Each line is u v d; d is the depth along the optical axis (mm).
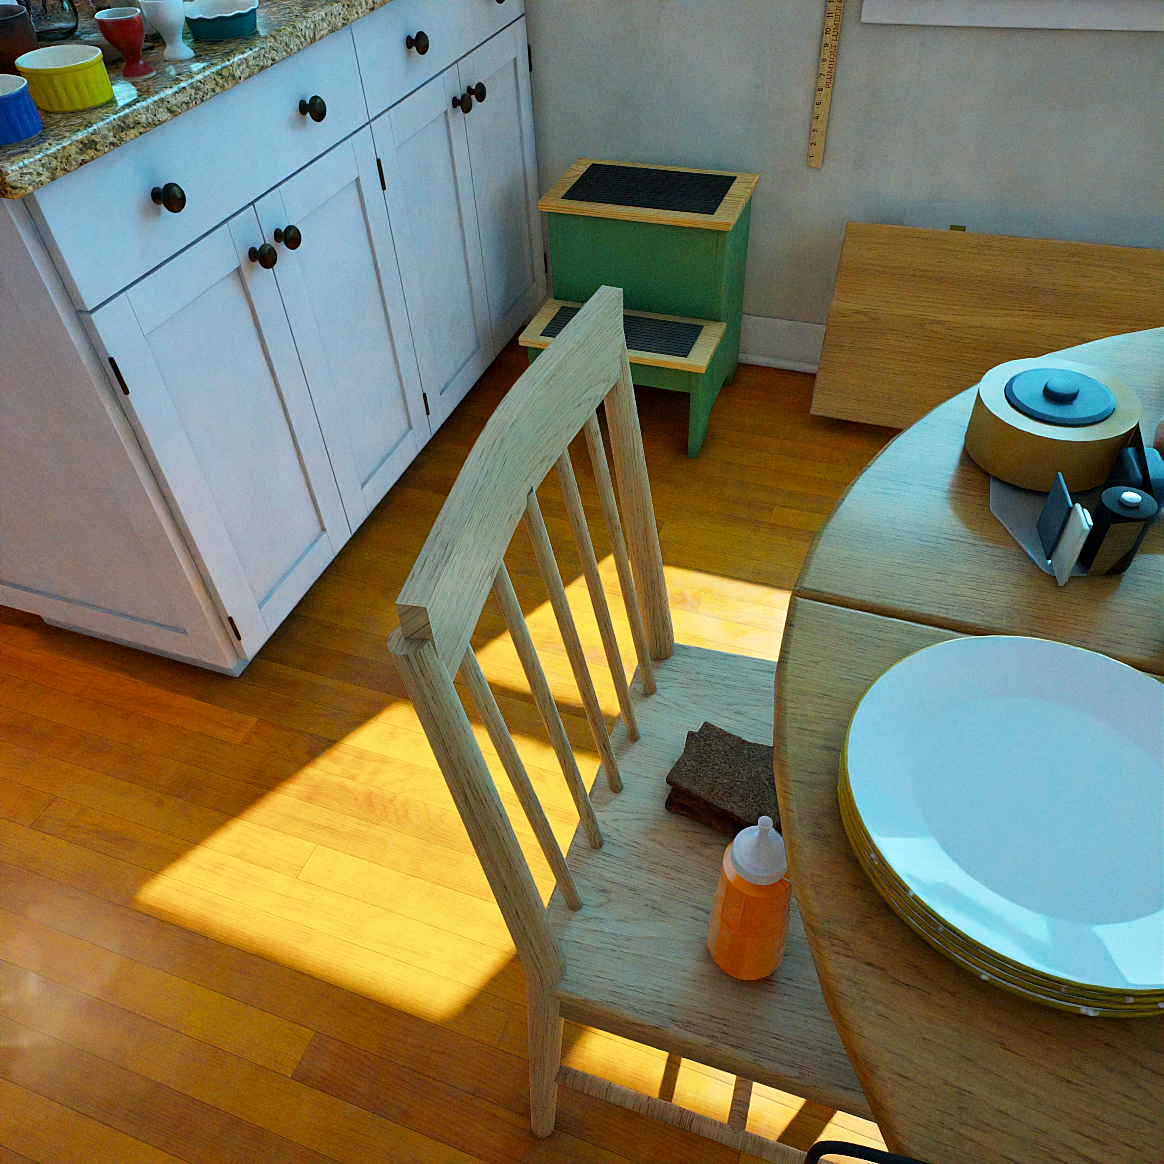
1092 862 470
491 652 1644
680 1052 789
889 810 487
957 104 1790
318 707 1573
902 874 456
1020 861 471
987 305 1884
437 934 1279
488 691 625
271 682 1618
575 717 1533
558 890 830
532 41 1985
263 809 1435
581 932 802
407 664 516
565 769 778
